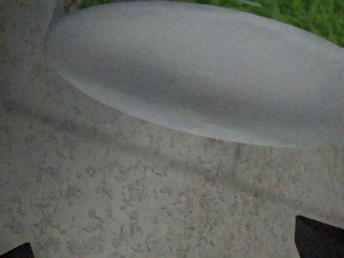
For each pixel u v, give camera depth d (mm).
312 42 58
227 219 230
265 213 250
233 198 234
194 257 215
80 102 180
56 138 173
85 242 178
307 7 58
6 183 159
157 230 202
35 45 168
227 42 64
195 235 216
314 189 282
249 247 240
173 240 207
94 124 184
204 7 57
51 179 171
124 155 193
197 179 218
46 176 169
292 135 106
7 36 161
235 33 61
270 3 57
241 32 60
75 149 178
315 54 61
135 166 196
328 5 59
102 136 186
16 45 163
